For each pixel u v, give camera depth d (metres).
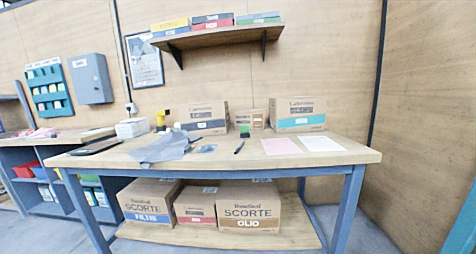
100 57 1.105
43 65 1.226
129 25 1.071
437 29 0.599
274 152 0.563
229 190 0.939
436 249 0.627
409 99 0.767
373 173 1.064
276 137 0.759
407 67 0.762
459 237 0.331
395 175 0.873
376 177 1.034
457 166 0.559
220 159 0.540
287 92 1.099
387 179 0.935
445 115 0.599
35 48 1.194
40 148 1.035
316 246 0.768
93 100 1.160
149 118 1.262
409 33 0.729
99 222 1.201
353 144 0.570
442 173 0.616
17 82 1.277
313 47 0.997
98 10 1.059
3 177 1.165
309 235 0.837
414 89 0.734
